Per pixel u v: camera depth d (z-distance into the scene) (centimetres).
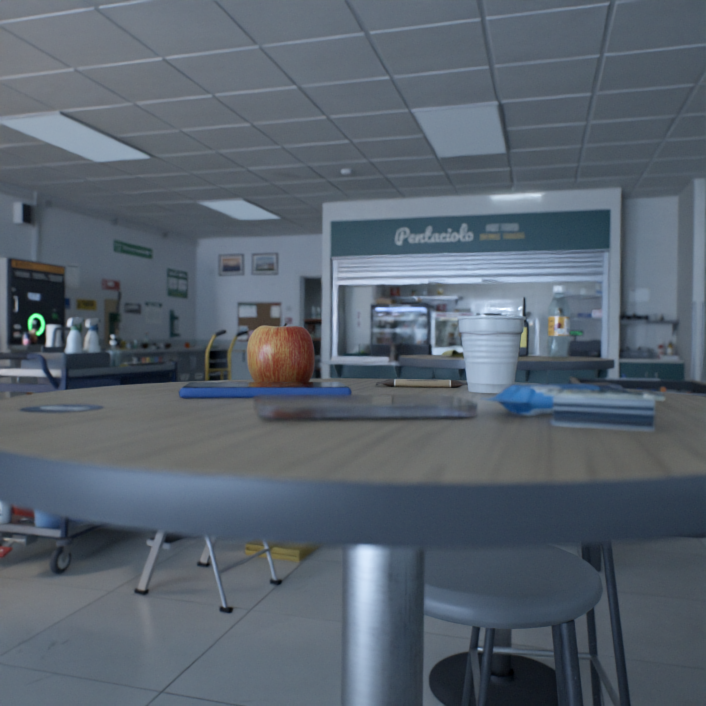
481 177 652.8
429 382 74.4
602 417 41.3
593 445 34.1
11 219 702.0
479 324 66.4
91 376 319.0
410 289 979.4
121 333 887.3
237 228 968.0
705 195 645.3
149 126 503.7
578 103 447.3
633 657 232.6
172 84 419.8
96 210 834.9
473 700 200.2
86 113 475.5
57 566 306.4
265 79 410.4
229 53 373.3
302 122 491.3
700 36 347.9
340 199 761.1
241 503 25.9
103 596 283.5
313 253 1021.2
